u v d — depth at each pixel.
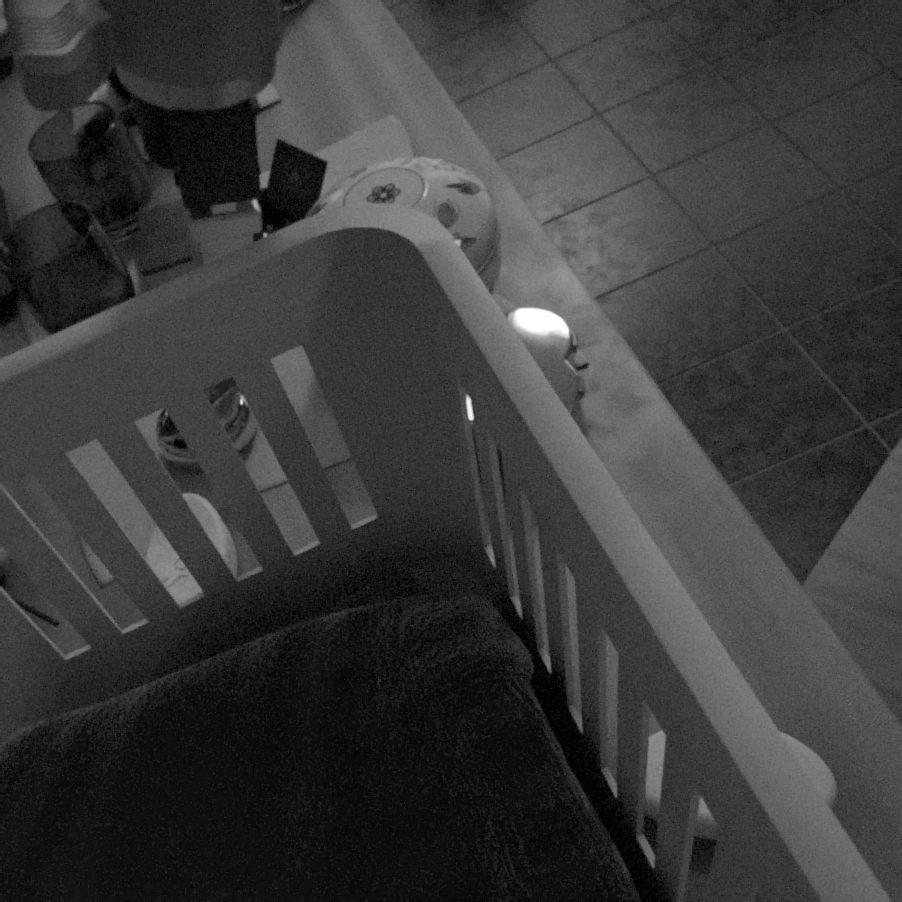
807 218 1.944
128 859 0.513
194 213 0.485
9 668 0.576
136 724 0.528
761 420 1.732
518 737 0.459
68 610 0.560
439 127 0.847
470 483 0.520
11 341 0.842
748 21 2.296
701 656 0.305
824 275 1.861
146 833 0.516
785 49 2.214
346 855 0.491
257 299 0.466
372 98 0.892
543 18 2.502
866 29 2.182
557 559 0.399
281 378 0.739
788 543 1.600
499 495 0.470
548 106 2.318
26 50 0.401
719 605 0.560
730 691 0.297
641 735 0.376
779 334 1.817
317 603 0.616
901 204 1.903
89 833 0.516
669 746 0.345
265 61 0.439
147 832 0.516
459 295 0.411
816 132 2.058
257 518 0.556
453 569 0.609
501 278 0.736
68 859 0.509
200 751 0.523
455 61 2.501
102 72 0.424
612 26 2.414
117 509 0.711
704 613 0.560
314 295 0.473
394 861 0.482
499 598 0.568
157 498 0.526
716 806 0.319
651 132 2.184
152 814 0.518
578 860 0.437
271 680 0.523
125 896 0.506
